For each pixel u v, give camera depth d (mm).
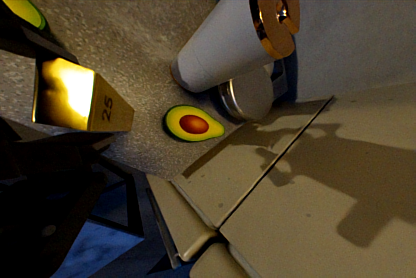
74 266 292
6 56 109
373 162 152
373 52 285
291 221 135
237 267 127
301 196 153
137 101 178
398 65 283
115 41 147
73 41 128
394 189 123
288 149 232
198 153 276
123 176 752
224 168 260
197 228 173
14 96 117
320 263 103
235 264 130
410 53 260
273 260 115
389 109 215
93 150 65
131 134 185
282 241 124
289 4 90
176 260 184
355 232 109
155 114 197
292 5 93
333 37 297
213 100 259
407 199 114
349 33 279
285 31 97
